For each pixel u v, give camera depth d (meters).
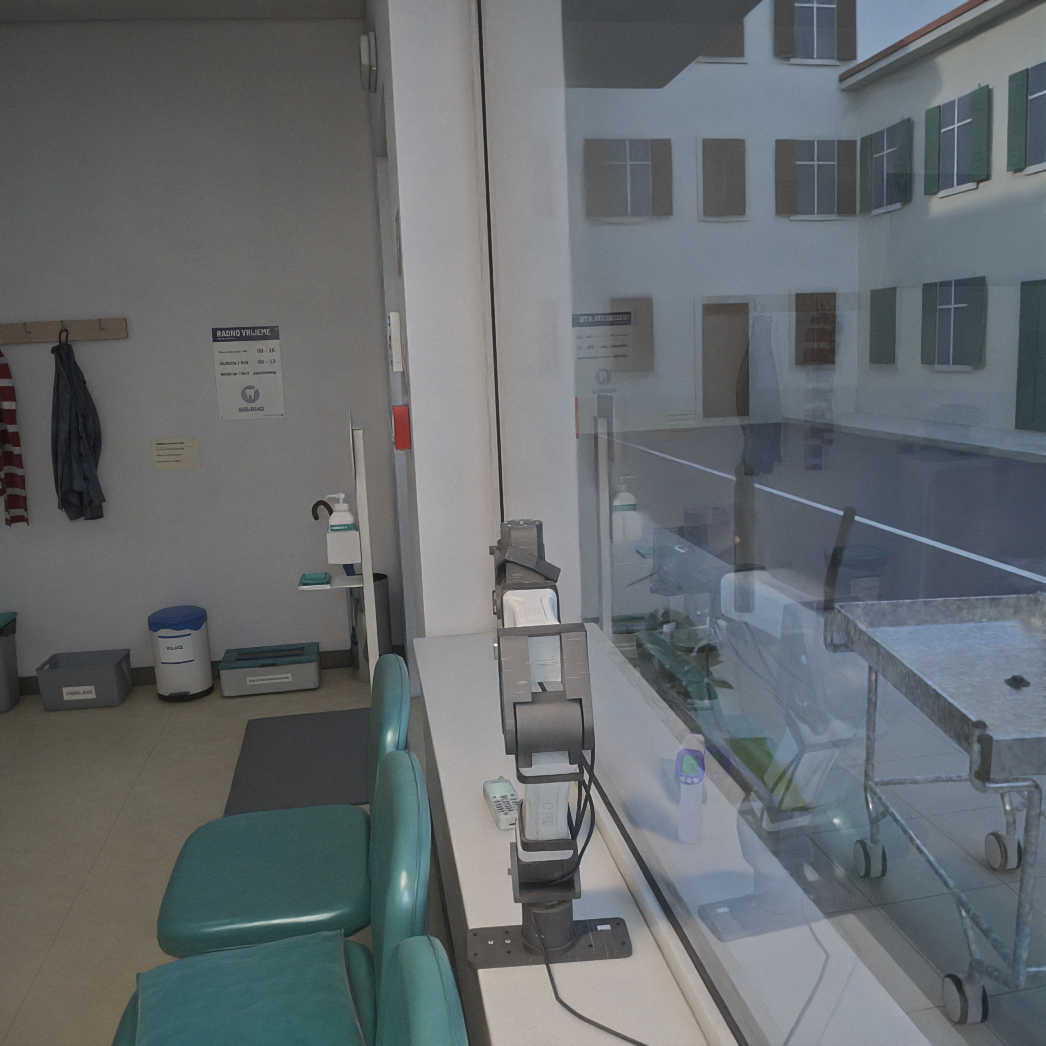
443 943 2.405
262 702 4.184
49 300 4.113
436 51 2.209
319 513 4.474
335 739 3.734
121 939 2.460
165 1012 1.446
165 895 1.909
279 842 2.089
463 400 2.362
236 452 4.362
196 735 3.835
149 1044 1.379
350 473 4.466
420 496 2.386
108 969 2.334
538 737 0.947
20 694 4.378
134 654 4.441
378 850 1.617
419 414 2.350
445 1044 0.906
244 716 4.025
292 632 4.550
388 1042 1.118
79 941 2.454
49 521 4.274
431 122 2.235
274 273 4.254
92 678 4.150
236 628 4.501
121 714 4.097
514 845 1.139
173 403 4.277
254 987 1.485
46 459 4.226
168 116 4.065
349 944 1.702
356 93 4.178
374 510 4.515
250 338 4.283
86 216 4.079
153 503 4.338
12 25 3.896
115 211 4.096
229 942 1.777
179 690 4.212
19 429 4.184
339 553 2.617
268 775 3.427
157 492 4.333
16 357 4.130
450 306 2.317
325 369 4.364
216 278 4.216
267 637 4.534
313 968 1.541
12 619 4.239
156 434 4.288
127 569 4.369
